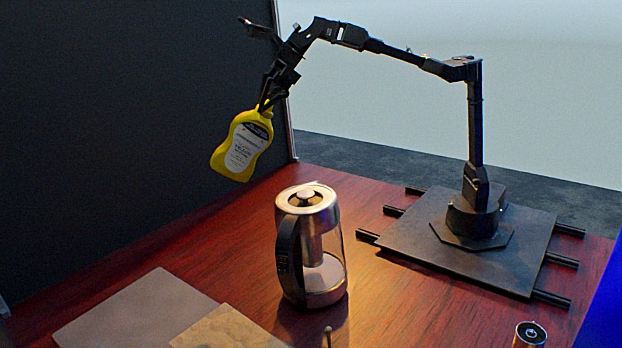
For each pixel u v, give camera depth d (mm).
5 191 788
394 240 940
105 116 942
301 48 742
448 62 786
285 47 733
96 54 889
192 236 1084
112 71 931
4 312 792
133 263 979
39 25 773
